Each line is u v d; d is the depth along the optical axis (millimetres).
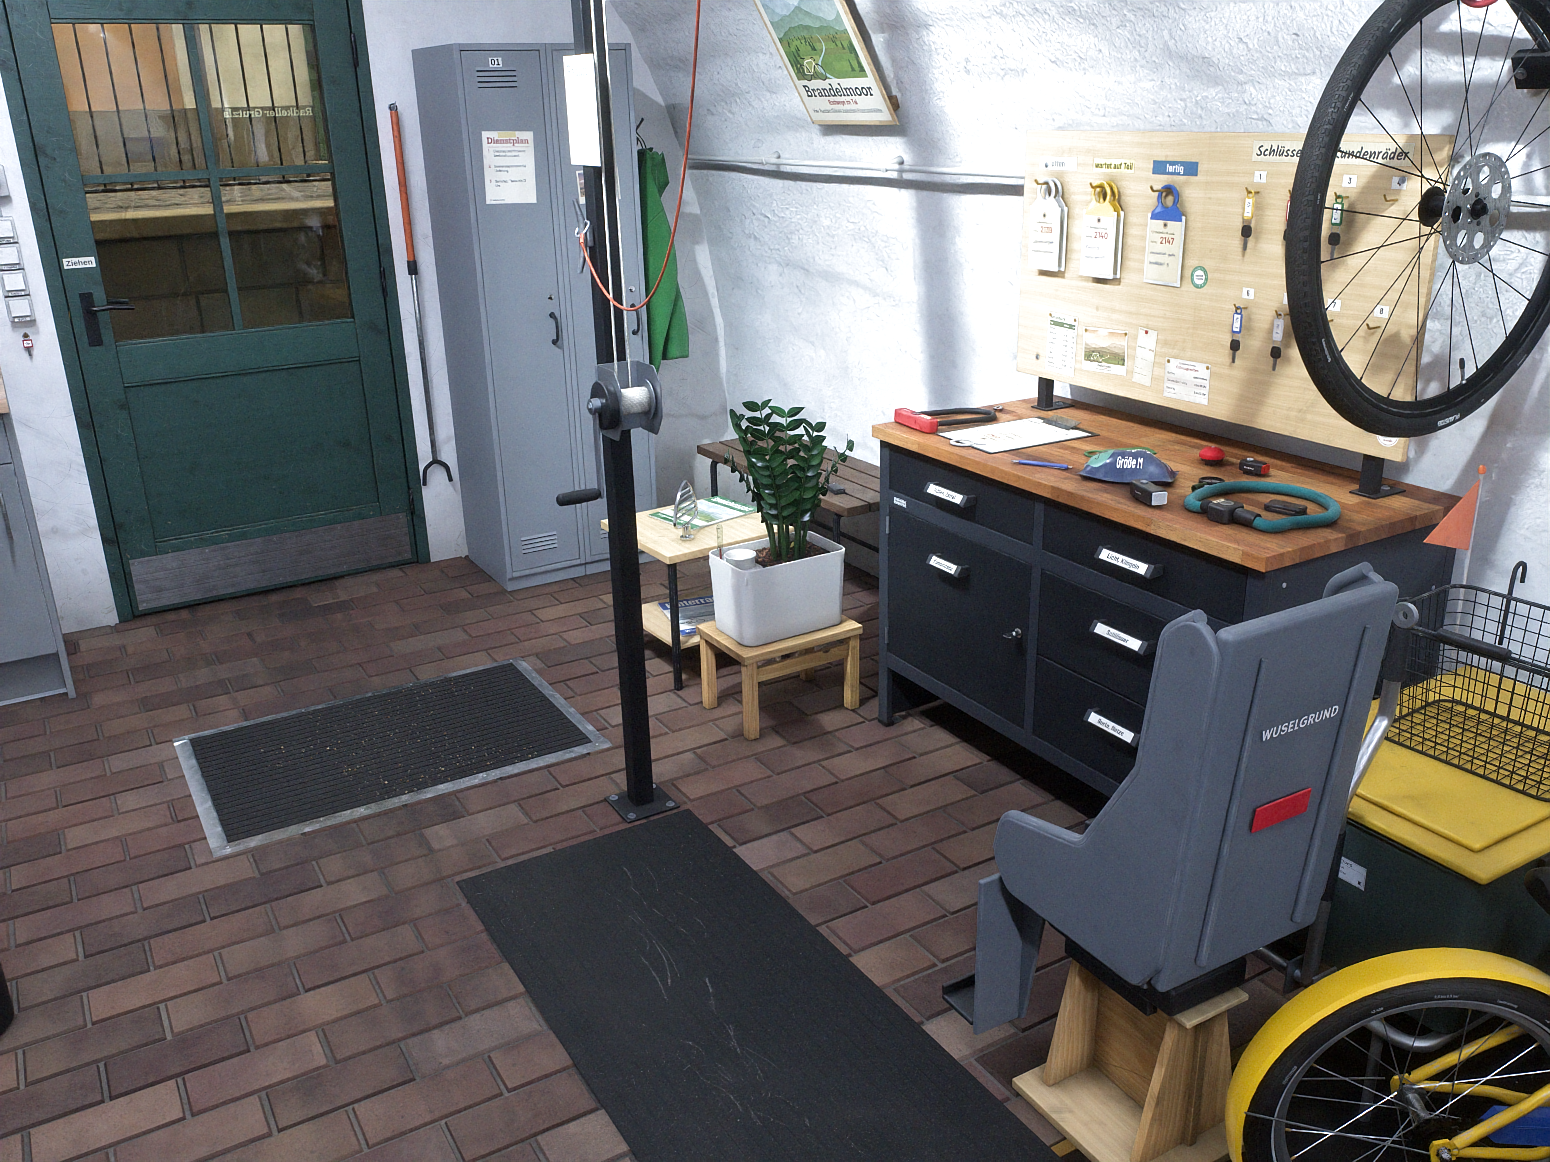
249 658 4113
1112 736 2770
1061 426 3179
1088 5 2879
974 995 2209
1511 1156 1776
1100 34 2913
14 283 3936
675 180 4984
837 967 2568
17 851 3059
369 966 2616
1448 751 2181
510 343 4339
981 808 3135
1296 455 2911
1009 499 2908
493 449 4425
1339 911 2121
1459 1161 1814
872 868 2915
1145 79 2881
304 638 4247
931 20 3339
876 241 4125
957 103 3465
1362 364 2538
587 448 4594
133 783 3356
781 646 3457
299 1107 2252
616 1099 2244
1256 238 2691
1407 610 1956
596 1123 2199
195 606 4545
